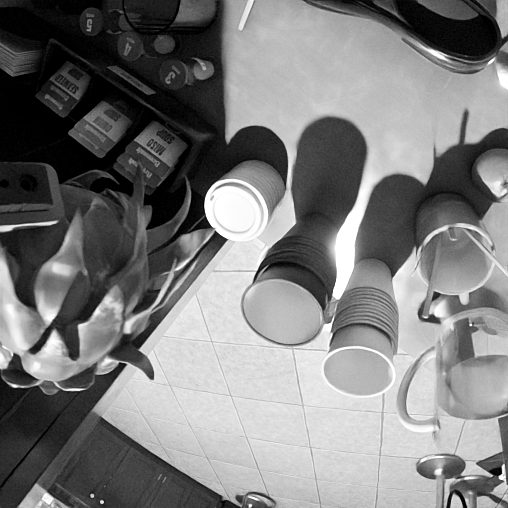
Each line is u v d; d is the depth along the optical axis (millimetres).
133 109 443
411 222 426
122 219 145
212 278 1734
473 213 344
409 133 376
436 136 367
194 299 1845
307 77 381
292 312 388
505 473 1271
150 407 2600
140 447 3047
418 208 414
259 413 2176
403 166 396
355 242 464
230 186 394
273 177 435
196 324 1936
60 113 424
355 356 394
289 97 399
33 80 421
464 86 330
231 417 2300
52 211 114
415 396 1705
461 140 359
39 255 114
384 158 399
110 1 397
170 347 2118
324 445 2151
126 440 3022
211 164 475
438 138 367
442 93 342
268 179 424
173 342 2084
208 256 471
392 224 435
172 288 173
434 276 363
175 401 2426
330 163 424
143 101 397
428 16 284
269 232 498
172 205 496
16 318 110
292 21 354
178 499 2854
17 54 374
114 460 2800
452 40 286
